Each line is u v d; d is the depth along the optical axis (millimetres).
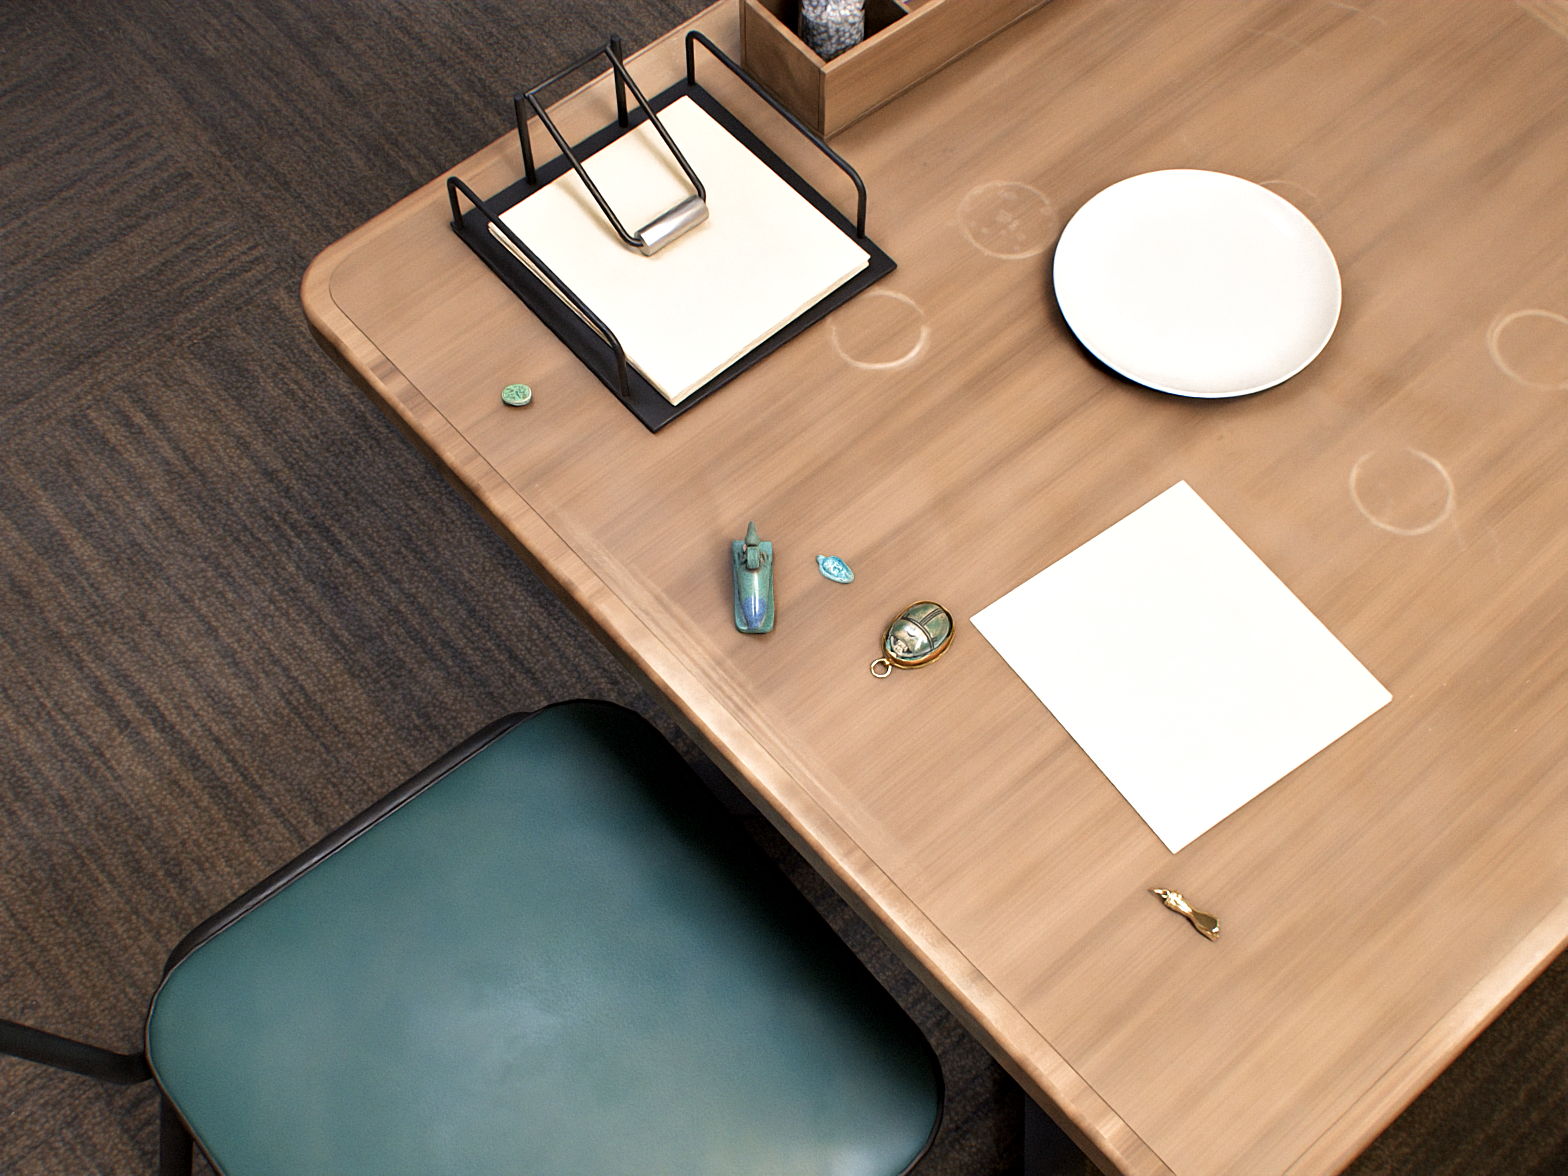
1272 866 1030
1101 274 1202
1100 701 1072
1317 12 1314
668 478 1140
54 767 1877
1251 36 1304
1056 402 1166
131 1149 1708
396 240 1221
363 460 2041
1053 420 1160
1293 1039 986
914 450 1150
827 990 1295
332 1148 1240
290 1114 1251
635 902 1313
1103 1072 978
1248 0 1319
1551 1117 1726
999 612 1098
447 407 1163
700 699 1075
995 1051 1001
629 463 1145
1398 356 1183
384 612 1957
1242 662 1084
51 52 2304
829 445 1151
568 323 1184
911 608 1095
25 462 2038
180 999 1294
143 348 2107
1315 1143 963
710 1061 1262
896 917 1017
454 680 1922
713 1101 1251
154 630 1947
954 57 1287
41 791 1866
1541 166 1253
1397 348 1186
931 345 1185
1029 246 1221
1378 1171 1704
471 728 1898
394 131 2250
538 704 1911
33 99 2270
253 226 2185
